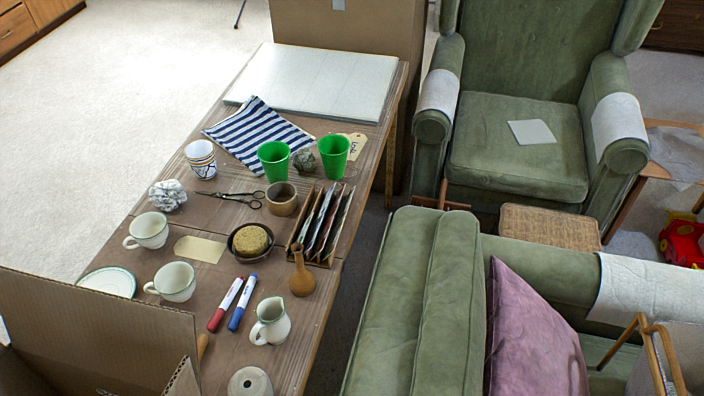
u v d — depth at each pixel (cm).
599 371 122.9
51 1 332.3
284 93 154.7
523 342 100.5
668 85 292.2
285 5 174.8
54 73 305.3
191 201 124.8
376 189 229.1
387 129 147.0
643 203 224.5
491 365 97.1
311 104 150.4
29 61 315.6
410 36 171.1
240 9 366.6
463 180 180.5
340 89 156.0
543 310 112.4
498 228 173.8
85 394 74.9
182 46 328.1
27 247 208.5
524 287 113.4
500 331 101.5
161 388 62.8
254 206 123.4
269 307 95.8
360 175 131.2
